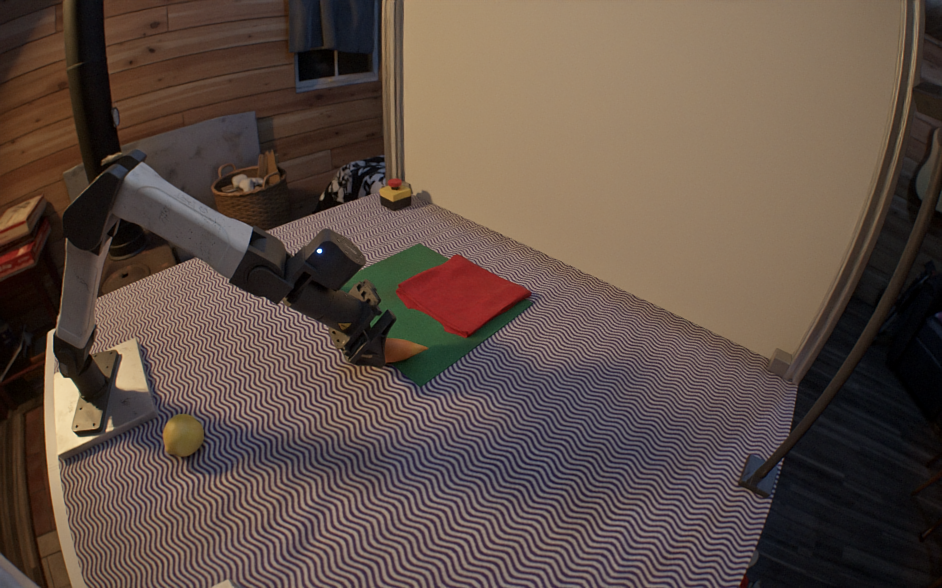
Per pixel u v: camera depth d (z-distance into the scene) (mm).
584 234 882
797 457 1035
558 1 718
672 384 603
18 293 1116
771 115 515
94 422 406
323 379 608
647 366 646
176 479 396
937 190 180
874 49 332
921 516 498
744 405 540
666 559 336
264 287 460
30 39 849
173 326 674
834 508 775
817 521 762
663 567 327
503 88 900
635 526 387
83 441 377
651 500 418
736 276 649
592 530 390
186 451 416
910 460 767
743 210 606
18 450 756
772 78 491
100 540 264
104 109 876
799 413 1222
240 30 1659
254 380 588
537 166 912
